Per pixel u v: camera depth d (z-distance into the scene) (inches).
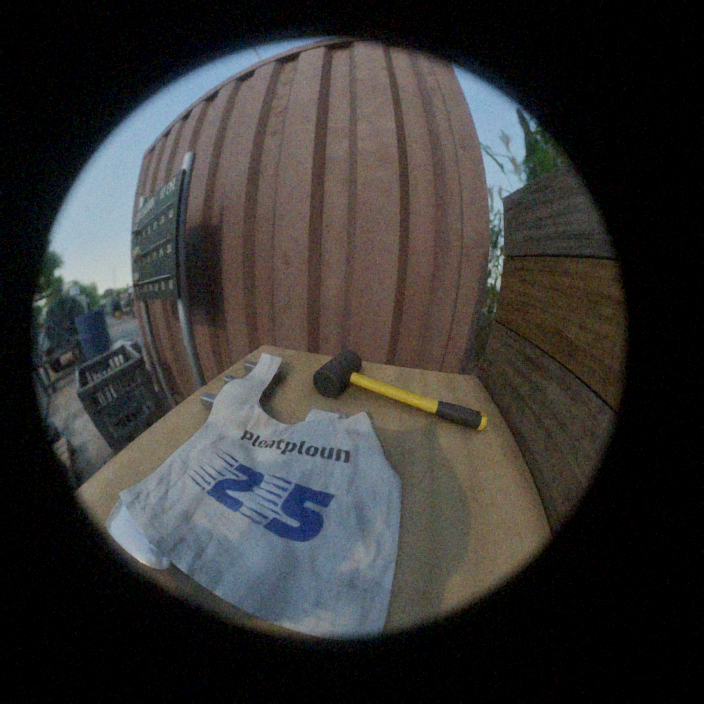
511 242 9.03
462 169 12.26
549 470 3.16
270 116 15.55
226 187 21.24
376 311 22.25
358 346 24.47
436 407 10.20
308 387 13.84
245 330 29.15
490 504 4.12
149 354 49.54
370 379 12.72
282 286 24.63
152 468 5.10
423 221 17.95
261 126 16.19
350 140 15.68
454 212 15.21
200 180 21.65
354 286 21.99
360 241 19.89
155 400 38.22
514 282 9.44
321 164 17.95
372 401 12.47
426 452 8.07
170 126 15.86
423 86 7.23
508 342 10.30
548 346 5.80
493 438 7.82
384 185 16.52
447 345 20.68
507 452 6.47
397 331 23.34
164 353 45.79
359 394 13.22
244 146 17.74
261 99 12.83
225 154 19.97
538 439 4.96
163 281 20.40
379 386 12.13
